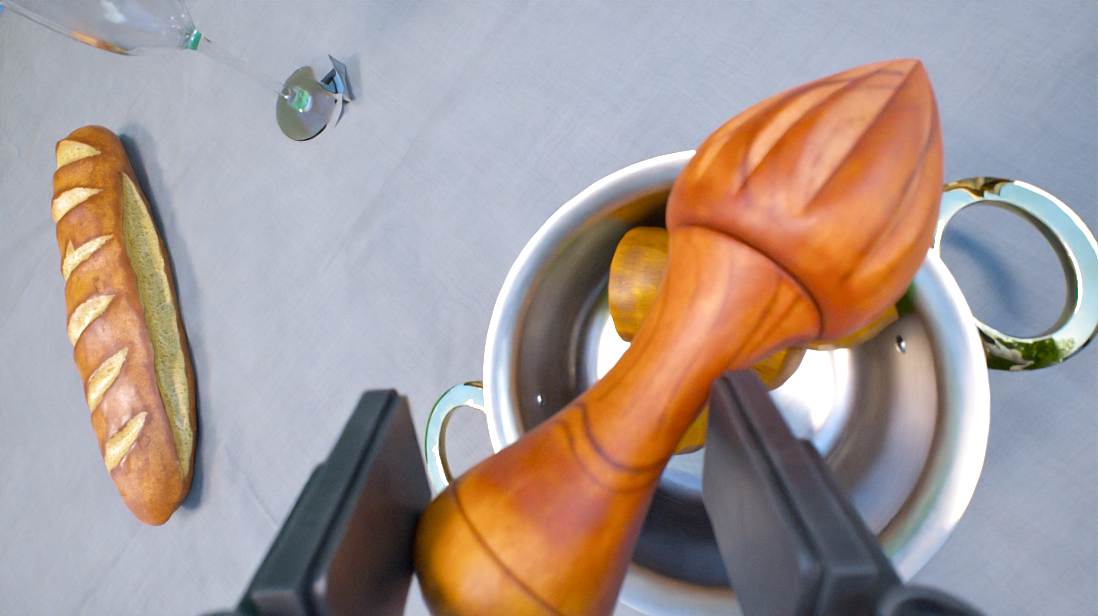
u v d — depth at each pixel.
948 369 0.157
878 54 0.248
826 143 0.082
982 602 0.217
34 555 0.440
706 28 0.278
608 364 0.278
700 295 0.090
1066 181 0.219
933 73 0.239
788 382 0.247
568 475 0.084
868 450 0.215
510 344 0.209
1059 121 0.222
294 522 0.064
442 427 0.230
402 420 0.088
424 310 0.325
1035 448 0.216
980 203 0.170
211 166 0.404
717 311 0.089
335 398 0.343
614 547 0.083
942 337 0.158
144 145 0.434
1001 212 0.226
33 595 0.436
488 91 0.320
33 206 0.483
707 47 0.277
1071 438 0.212
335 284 0.347
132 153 0.439
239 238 0.387
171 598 0.380
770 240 0.083
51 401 0.450
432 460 0.229
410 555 0.088
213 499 0.371
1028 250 0.222
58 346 0.453
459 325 0.315
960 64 0.236
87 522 0.420
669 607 0.176
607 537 0.082
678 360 0.090
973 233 0.229
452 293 0.319
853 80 0.094
